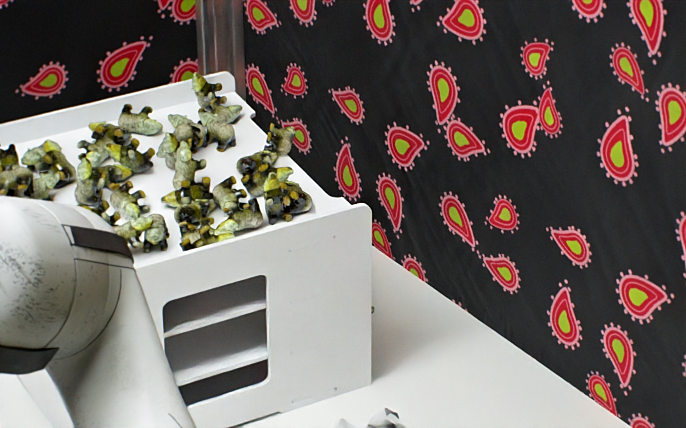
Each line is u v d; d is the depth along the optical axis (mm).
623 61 1838
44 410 2001
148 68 2338
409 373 2078
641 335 1947
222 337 2004
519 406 2033
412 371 2081
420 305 2182
